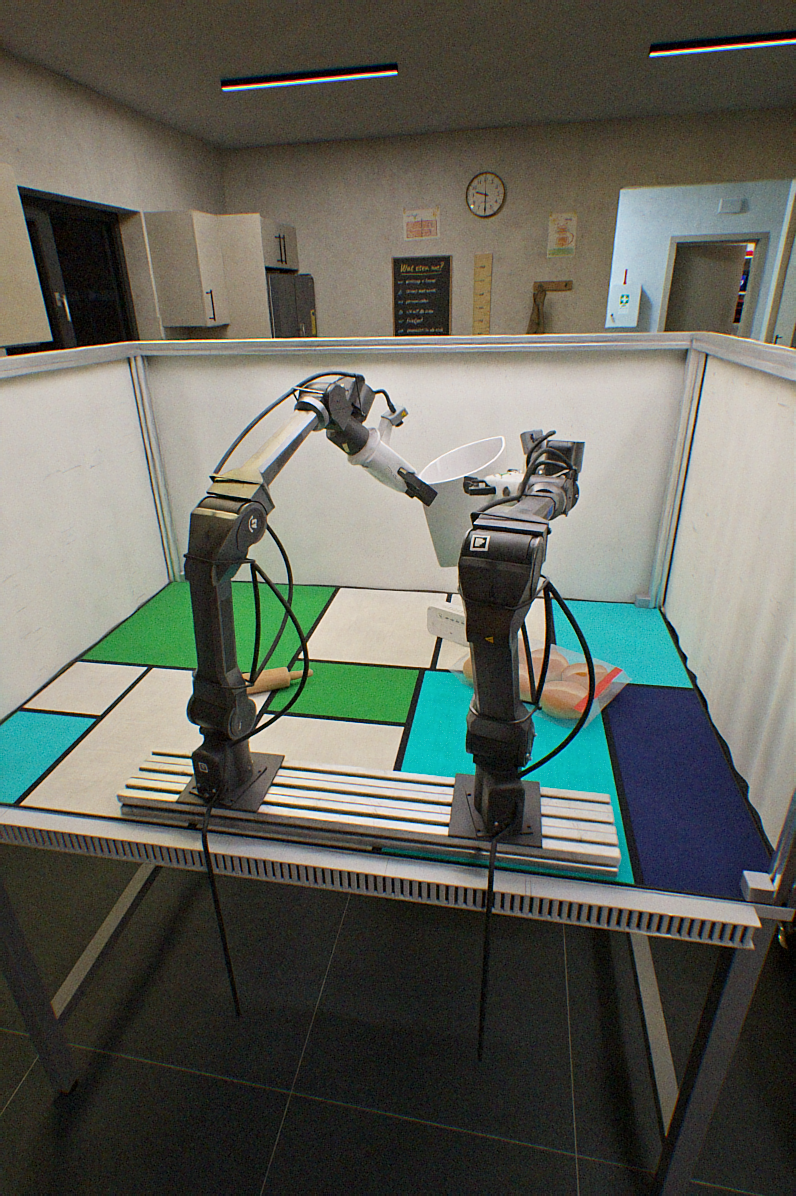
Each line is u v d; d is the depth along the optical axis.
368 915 1.812
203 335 4.841
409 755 1.099
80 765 1.097
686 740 1.117
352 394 1.050
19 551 1.252
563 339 1.363
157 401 1.630
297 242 5.339
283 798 0.955
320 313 5.540
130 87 3.620
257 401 1.577
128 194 4.038
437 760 1.085
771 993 1.583
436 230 5.096
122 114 3.931
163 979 1.656
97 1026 1.552
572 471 0.969
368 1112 1.374
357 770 1.007
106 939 1.521
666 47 3.198
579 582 1.625
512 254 5.066
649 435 1.443
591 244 4.933
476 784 0.893
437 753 1.102
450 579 1.685
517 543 0.683
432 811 0.923
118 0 2.583
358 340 1.441
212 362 1.562
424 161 4.921
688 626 1.364
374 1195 1.247
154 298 4.390
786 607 0.902
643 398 1.413
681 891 0.837
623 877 0.859
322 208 5.195
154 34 2.918
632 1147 1.306
